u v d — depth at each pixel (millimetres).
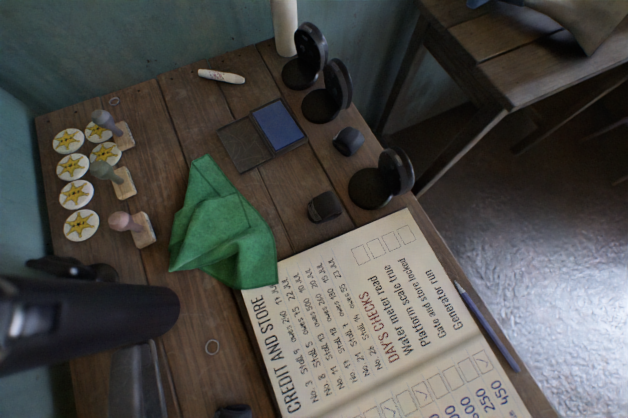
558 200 1238
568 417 955
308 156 456
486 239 1178
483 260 1147
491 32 608
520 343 1037
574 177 1277
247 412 311
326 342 347
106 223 419
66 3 412
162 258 400
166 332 361
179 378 346
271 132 457
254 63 529
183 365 352
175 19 496
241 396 339
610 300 1088
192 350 357
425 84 1090
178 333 365
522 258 1149
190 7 489
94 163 377
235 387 343
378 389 328
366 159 454
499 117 624
